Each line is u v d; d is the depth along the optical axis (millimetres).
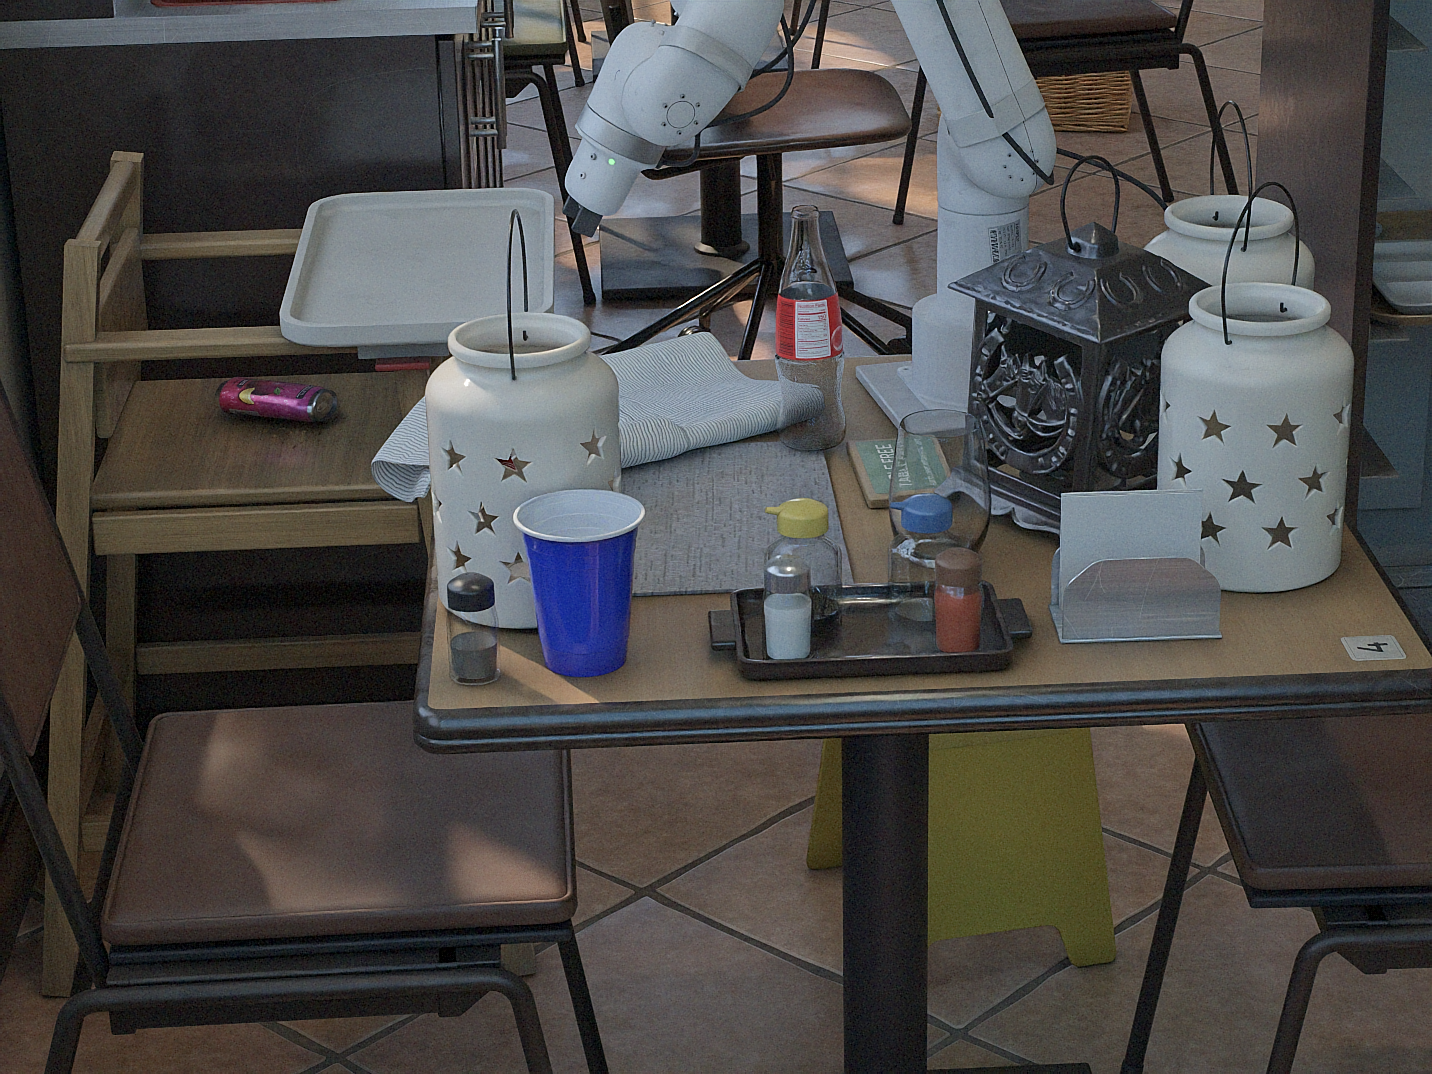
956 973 3150
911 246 5568
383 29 3326
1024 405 2351
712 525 2413
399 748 2620
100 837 3099
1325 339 2240
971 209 2574
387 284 3063
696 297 4660
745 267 4646
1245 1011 3068
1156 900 3285
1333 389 2224
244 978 2363
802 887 3328
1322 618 2226
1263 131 3621
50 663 2465
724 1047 3026
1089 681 2134
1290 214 2467
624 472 2527
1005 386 2359
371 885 2397
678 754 3640
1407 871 2400
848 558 2352
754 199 5884
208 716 2696
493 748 2116
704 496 2472
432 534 2439
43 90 3336
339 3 3352
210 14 3315
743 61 2449
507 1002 3116
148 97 3344
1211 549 2266
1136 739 3650
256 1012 2375
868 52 7010
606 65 2513
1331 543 2280
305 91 3350
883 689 2129
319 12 3316
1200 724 2645
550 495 2179
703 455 2560
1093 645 2190
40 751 3442
